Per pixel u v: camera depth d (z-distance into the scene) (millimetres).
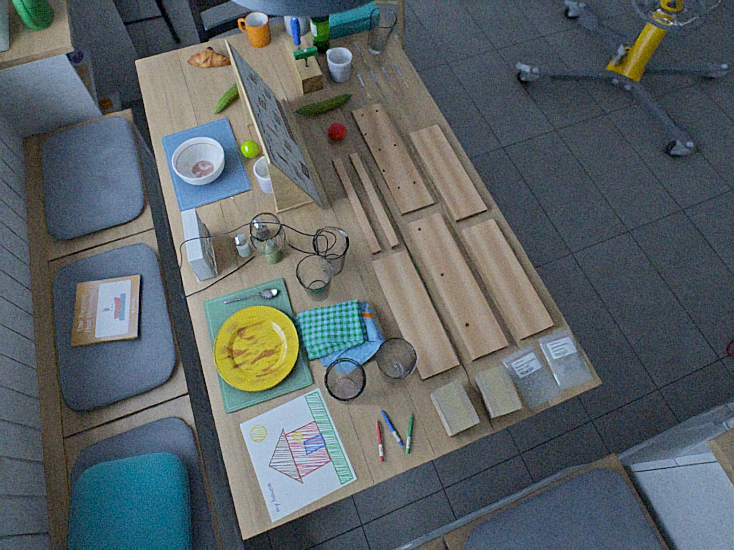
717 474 1085
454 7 3067
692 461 1155
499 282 1355
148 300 1620
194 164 1555
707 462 1116
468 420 1147
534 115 2635
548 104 2673
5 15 1820
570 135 2568
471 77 2772
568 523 1302
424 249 1405
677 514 1264
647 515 1341
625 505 1322
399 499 1752
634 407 1902
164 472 1289
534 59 2843
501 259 1389
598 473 1369
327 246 1339
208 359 1268
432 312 1313
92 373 1501
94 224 1767
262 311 1308
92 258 1703
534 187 2409
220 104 1659
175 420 1445
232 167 1558
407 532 1701
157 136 1627
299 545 1682
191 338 1914
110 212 1786
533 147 2530
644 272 2185
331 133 1580
